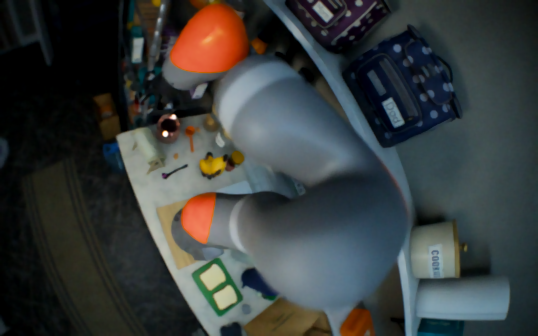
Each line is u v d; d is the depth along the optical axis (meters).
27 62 1.044
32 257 1.001
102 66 1.577
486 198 0.253
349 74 0.335
